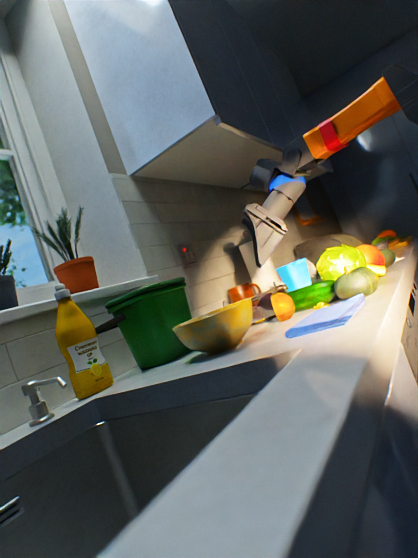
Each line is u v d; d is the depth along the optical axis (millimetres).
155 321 752
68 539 520
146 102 1088
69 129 1160
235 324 601
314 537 145
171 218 1255
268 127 1348
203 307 1218
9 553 458
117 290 939
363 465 212
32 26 1199
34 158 1171
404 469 342
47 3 1148
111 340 872
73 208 1193
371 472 273
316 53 2798
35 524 495
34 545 484
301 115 1977
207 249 1370
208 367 533
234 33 1472
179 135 1041
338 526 163
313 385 287
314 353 382
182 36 997
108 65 1148
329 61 2991
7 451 503
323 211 3119
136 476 608
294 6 2181
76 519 540
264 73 1634
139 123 1111
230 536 146
